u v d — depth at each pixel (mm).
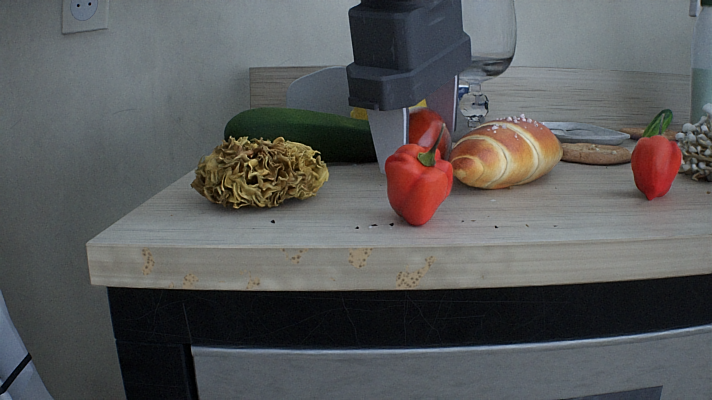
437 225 353
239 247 313
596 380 357
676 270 323
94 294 932
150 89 875
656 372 358
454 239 324
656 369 358
